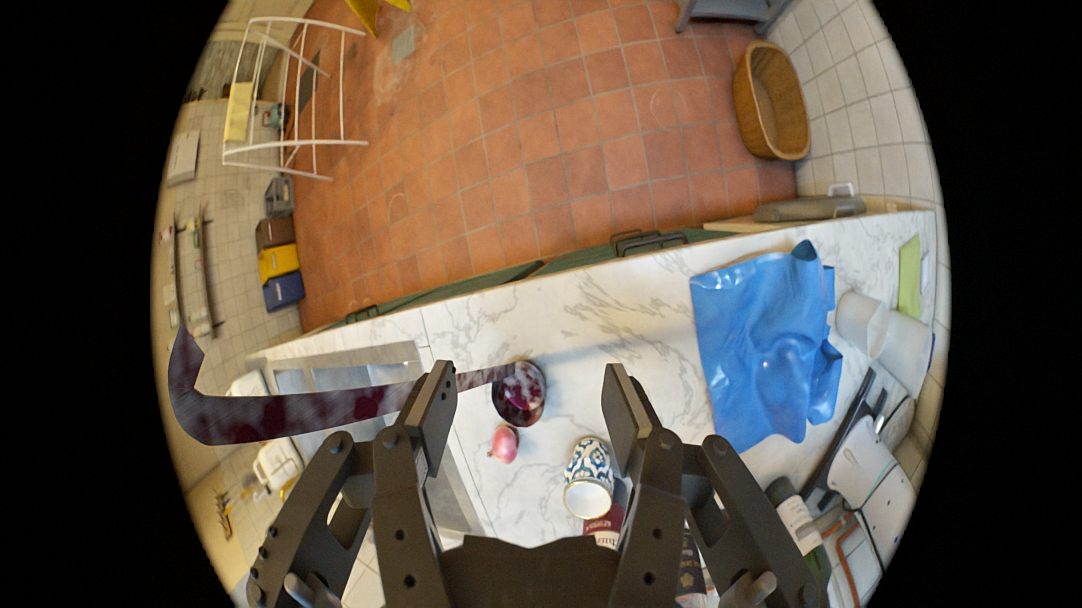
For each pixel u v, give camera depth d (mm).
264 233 1359
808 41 460
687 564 258
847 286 229
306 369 555
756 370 290
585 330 339
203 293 770
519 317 356
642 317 319
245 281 1289
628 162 1075
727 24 788
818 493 297
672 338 315
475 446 429
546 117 1108
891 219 165
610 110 1041
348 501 53
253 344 1336
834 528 236
